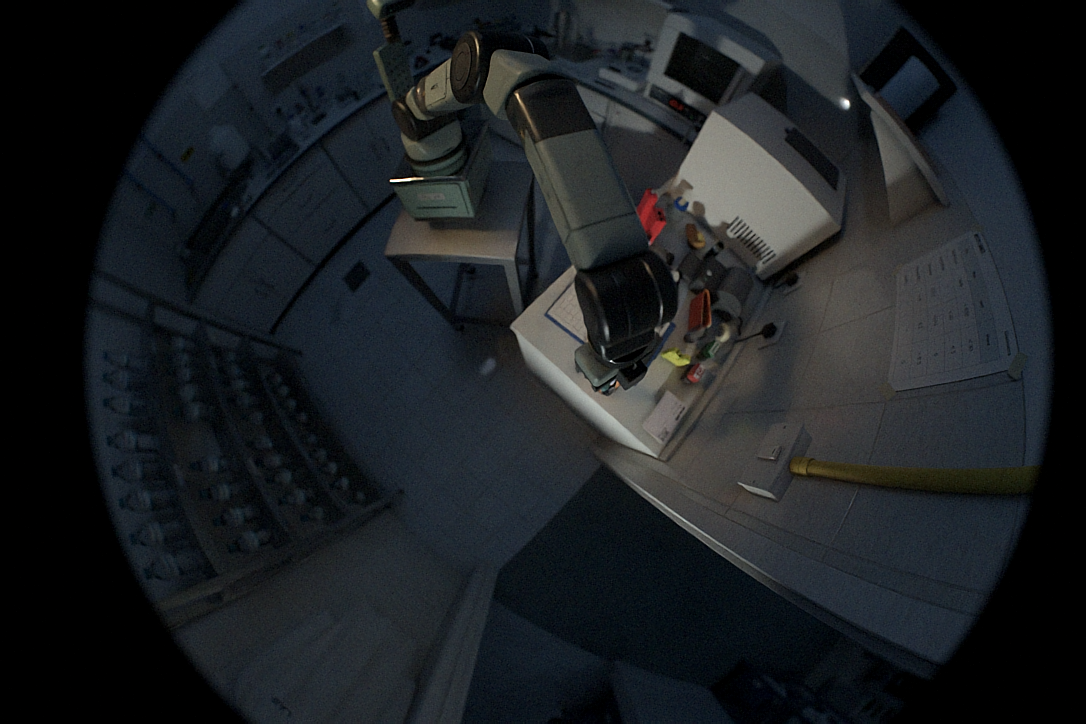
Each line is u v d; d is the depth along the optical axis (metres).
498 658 1.237
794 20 0.386
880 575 0.102
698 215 0.883
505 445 1.548
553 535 1.472
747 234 0.787
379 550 1.035
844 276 0.463
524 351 0.993
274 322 1.419
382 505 1.182
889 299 0.287
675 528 1.537
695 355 0.811
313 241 1.367
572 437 1.591
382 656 0.479
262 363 1.178
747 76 0.620
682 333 0.819
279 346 1.262
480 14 1.143
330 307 1.577
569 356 0.774
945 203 0.153
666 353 0.762
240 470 0.553
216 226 0.778
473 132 0.582
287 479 0.764
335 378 1.500
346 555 0.830
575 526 1.494
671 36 0.647
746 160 0.584
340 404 1.475
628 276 0.214
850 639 1.177
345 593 0.651
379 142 1.261
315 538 0.635
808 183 0.519
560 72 0.179
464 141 0.536
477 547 1.413
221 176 0.646
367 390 1.515
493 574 1.330
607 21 0.977
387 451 1.463
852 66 0.377
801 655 1.298
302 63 0.585
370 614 0.615
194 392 0.474
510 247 0.783
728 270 0.779
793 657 1.297
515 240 0.789
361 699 0.264
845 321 0.392
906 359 0.210
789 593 0.209
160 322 0.384
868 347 0.301
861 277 0.395
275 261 1.165
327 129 0.883
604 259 0.217
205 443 0.482
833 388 0.339
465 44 0.172
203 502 0.339
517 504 1.490
